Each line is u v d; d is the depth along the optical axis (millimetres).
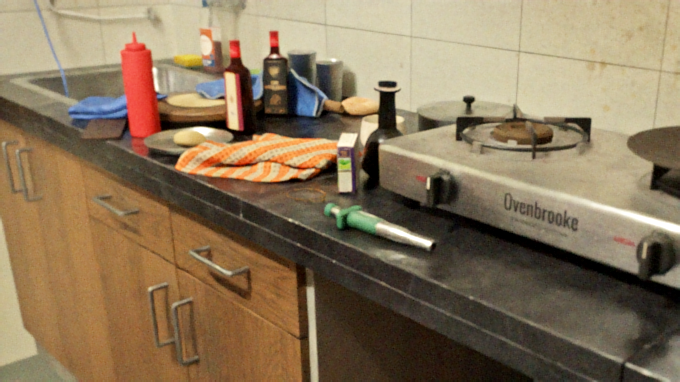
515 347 798
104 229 1611
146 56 1410
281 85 1594
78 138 1520
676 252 782
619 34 1304
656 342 740
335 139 1461
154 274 1483
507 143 1057
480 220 973
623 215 817
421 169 1022
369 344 1245
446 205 1007
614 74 1330
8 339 2280
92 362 1899
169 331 1502
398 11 1666
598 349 725
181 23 2342
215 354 1379
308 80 1831
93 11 2197
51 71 2128
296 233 1041
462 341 855
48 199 1820
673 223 783
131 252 1538
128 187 1466
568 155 1024
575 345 739
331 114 1667
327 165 1251
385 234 968
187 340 1452
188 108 1530
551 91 1433
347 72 1841
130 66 1404
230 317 1299
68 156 1652
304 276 1127
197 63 2204
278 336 1198
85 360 1935
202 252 1279
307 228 1020
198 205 1226
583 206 850
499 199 937
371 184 1199
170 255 1408
